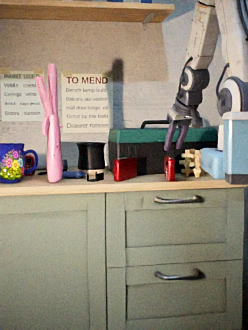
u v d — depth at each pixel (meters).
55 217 1.196
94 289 1.228
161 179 1.260
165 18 1.620
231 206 1.269
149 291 1.264
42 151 1.599
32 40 1.552
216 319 1.300
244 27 0.782
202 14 0.958
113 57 1.605
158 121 1.444
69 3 1.365
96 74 1.598
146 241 1.247
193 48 1.012
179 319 1.281
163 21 1.620
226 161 0.698
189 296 1.286
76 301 1.232
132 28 1.605
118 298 1.243
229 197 1.265
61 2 1.361
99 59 1.597
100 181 1.232
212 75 1.673
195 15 0.983
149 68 1.631
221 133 0.794
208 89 1.677
